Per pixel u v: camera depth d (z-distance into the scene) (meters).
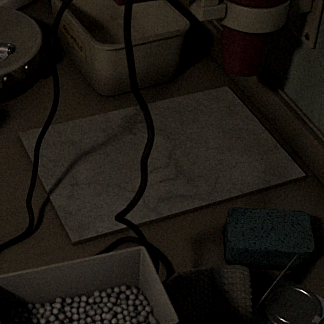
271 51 0.976
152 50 0.986
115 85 0.995
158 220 0.834
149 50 0.983
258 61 0.854
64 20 1.033
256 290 0.768
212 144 0.938
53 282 0.591
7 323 0.580
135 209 0.838
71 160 0.894
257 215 0.811
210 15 0.796
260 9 0.789
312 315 0.739
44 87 1.018
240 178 0.892
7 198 0.845
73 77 1.041
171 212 0.839
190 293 0.700
